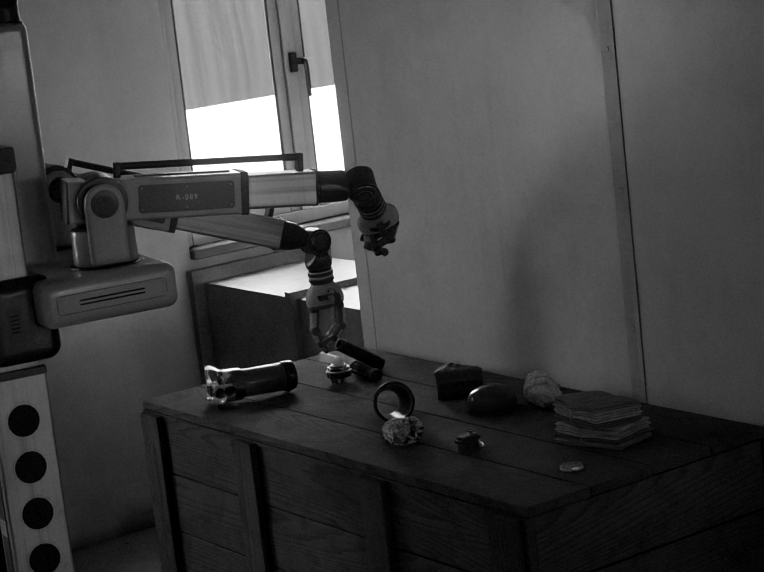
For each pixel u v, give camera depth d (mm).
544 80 4442
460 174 4759
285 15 6250
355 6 4977
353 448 4176
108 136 5884
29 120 4114
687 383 4250
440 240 4875
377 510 4016
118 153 5907
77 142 5828
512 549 3668
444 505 3853
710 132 4049
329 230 6328
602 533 3761
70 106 5805
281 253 6224
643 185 4244
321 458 4190
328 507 4204
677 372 4269
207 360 6104
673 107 4123
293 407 4581
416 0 4768
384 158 5001
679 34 4067
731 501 3950
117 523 6005
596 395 4062
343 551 4189
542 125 4477
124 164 4063
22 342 3956
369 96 5002
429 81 4788
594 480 3764
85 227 4080
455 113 4729
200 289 6070
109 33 5857
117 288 3964
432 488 3877
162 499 4784
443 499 3851
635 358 4367
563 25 4354
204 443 4595
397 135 4937
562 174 4454
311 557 4301
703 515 3909
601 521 3757
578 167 4405
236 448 4439
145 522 6060
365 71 4996
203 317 6083
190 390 4860
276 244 4617
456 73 4696
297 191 4146
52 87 5767
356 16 4982
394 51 4880
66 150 5810
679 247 4190
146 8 5920
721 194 4058
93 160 5862
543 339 4622
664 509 3847
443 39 4711
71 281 3931
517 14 4473
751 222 4004
